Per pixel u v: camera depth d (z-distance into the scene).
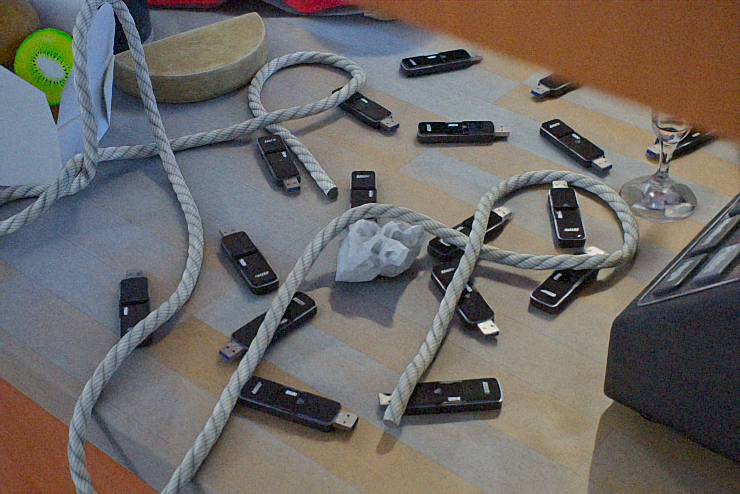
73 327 0.726
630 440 0.647
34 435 0.785
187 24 1.052
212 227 0.808
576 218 0.797
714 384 0.596
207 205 0.829
